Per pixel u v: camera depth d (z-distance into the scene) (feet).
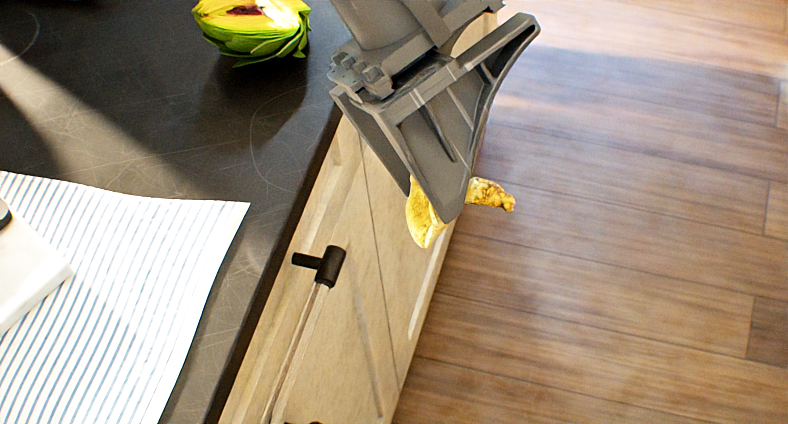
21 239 2.667
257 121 2.889
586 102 6.651
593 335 5.763
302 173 2.782
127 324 2.567
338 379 4.045
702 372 5.585
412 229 2.108
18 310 2.564
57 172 2.847
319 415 3.874
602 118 6.573
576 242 6.096
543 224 6.180
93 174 2.833
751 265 5.920
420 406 5.613
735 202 6.161
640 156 6.394
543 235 6.139
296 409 3.459
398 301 4.742
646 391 5.554
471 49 1.880
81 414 2.441
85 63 3.063
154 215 2.736
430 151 1.917
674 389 5.546
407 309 5.123
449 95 1.897
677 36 6.905
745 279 5.874
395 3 1.852
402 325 4.958
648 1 7.097
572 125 6.559
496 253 6.096
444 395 5.637
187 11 3.145
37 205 2.785
